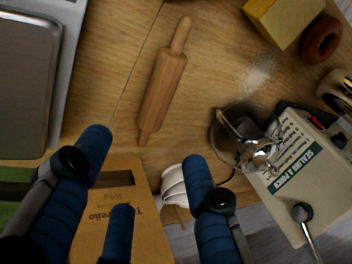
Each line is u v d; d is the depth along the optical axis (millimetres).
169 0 261
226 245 75
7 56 148
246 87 439
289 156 485
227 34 332
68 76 204
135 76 313
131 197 362
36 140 209
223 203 91
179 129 438
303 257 772
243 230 743
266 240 756
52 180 66
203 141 506
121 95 326
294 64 456
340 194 390
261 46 380
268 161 400
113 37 262
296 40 408
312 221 425
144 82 326
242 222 771
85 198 72
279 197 492
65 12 166
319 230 411
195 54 332
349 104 493
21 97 174
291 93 531
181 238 603
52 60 167
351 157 438
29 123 193
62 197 63
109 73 292
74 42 186
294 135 482
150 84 304
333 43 419
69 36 180
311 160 445
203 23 302
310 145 450
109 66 285
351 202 373
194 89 381
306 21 321
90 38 251
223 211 88
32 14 145
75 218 62
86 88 292
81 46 252
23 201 57
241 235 81
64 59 191
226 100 440
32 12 147
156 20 271
